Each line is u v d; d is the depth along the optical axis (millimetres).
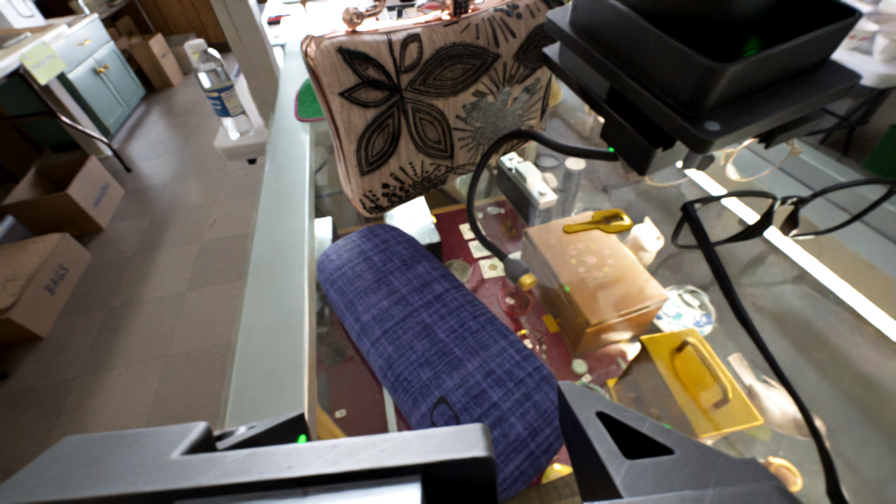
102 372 1244
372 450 59
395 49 198
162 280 1528
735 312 166
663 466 77
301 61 538
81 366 1263
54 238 1512
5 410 1163
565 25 163
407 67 204
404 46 200
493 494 57
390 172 239
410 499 52
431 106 226
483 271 796
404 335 161
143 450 65
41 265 1412
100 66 2374
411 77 208
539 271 444
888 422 1016
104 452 65
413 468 55
